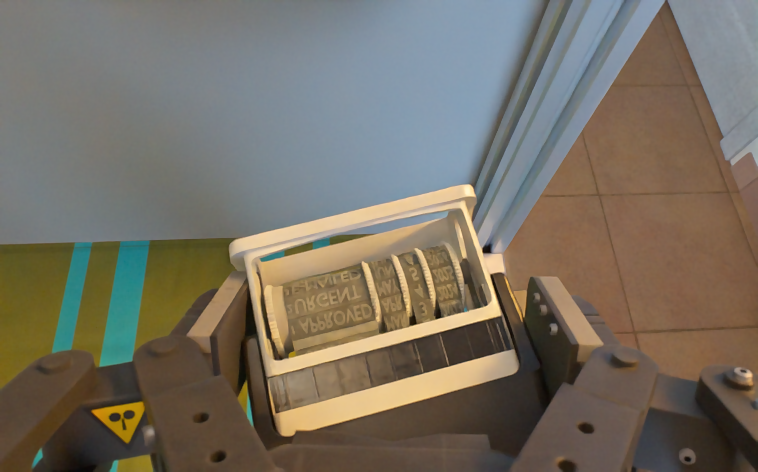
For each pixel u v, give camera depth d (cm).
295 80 26.3
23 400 8.9
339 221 13.7
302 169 33.8
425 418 11.9
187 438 7.4
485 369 12.6
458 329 13.0
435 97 28.0
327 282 14.0
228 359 11.9
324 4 22.2
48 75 25.0
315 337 13.4
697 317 137.4
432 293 13.7
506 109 28.9
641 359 10.2
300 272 15.9
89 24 22.4
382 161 33.4
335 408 12.3
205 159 32.2
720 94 163.1
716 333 135.7
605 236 146.6
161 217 38.6
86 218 38.2
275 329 13.3
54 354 10.0
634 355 10.0
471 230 13.8
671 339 134.6
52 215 37.5
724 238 147.9
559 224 147.7
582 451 7.2
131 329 38.9
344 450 8.0
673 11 185.0
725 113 161.1
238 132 29.9
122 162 32.0
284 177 34.5
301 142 31.1
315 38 23.9
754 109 148.2
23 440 8.1
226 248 42.0
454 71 26.3
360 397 12.4
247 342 12.8
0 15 21.7
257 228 41.1
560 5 21.4
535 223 147.5
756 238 148.3
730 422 8.7
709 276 142.7
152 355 10.2
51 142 29.8
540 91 23.8
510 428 11.8
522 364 12.3
